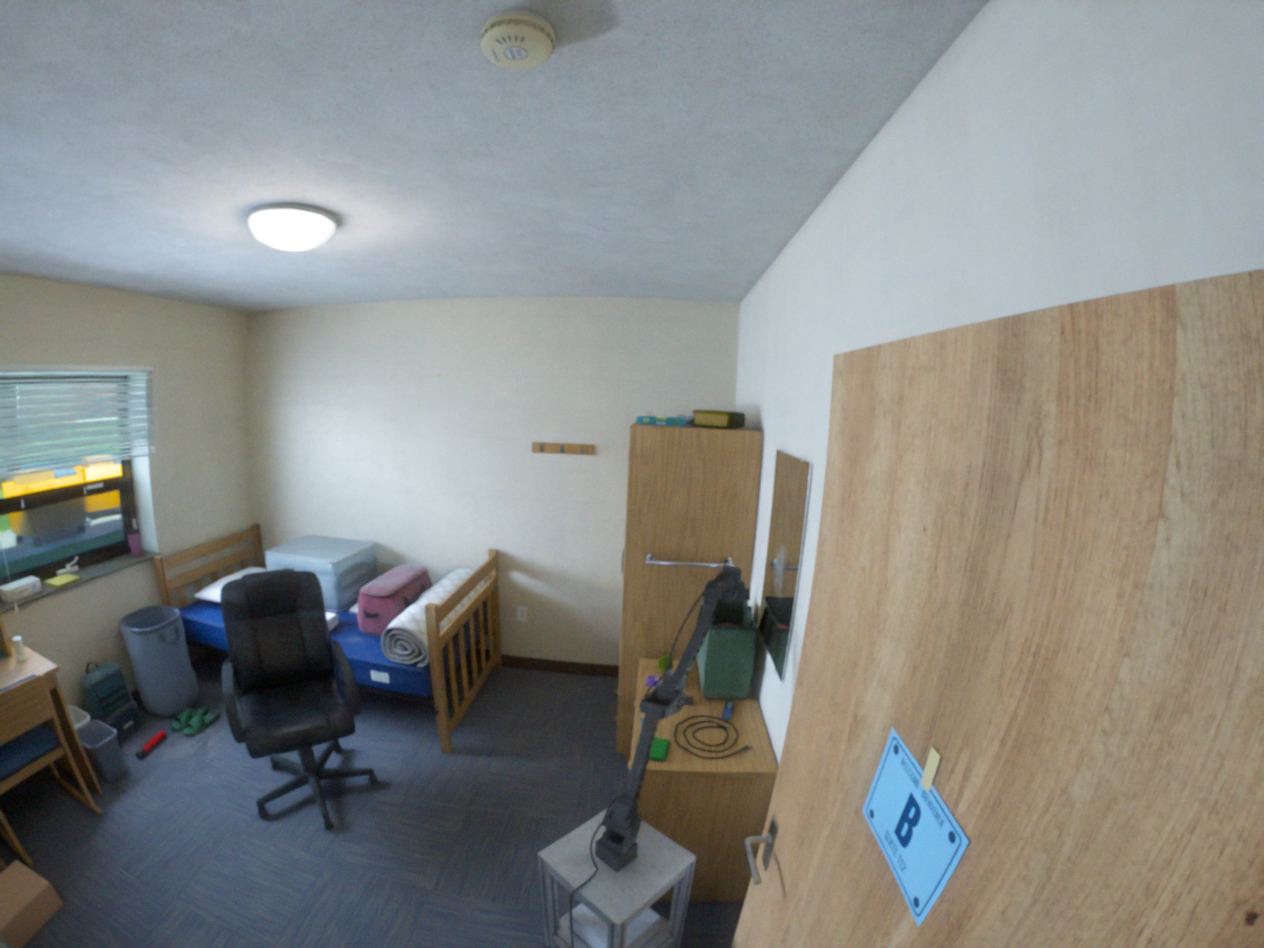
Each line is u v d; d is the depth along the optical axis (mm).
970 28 509
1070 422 298
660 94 869
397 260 2116
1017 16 402
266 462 3277
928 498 506
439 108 899
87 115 561
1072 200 404
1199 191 236
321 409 3193
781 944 710
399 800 1978
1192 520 188
